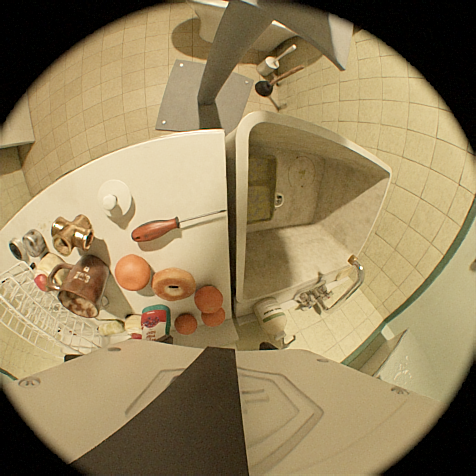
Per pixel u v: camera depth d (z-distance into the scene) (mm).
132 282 186
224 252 267
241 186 195
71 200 117
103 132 460
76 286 124
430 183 121
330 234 615
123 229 179
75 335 283
